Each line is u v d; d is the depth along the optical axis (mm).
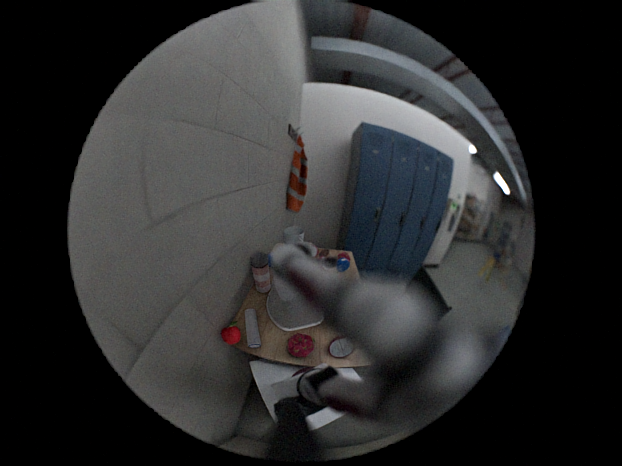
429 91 612
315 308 108
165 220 184
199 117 190
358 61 678
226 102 247
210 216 329
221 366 303
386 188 1071
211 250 346
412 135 1072
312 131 1313
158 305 148
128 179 84
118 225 77
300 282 138
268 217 818
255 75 293
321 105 1147
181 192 216
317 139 1348
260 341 358
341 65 843
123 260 86
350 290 82
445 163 780
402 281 1467
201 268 303
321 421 126
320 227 1811
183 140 178
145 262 135
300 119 1262
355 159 1132
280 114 677
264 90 405
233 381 343
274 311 455
